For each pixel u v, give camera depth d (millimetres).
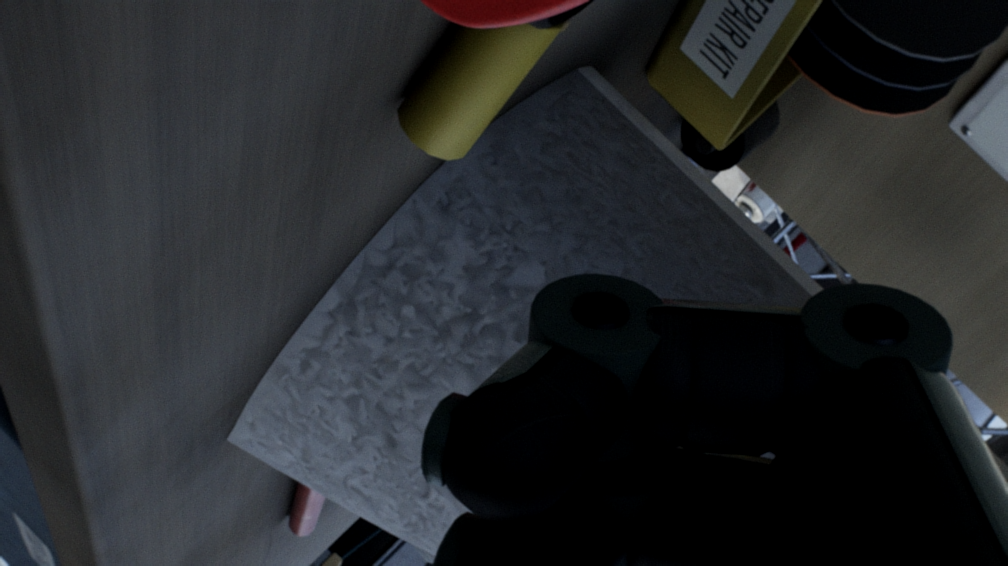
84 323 442
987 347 1334
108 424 536
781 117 1325
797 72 802
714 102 753
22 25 295
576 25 614
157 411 571
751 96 730
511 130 628
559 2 345
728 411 169
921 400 162
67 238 387
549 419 161
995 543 149
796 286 655
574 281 176
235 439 689
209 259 485
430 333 621
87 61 325
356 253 620
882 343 169
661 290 616
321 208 536
